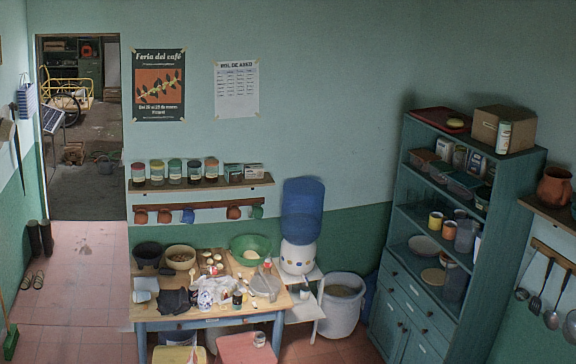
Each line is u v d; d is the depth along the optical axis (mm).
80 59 9282
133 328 2724
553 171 1440
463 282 1885
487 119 1729
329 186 2704
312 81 2628
